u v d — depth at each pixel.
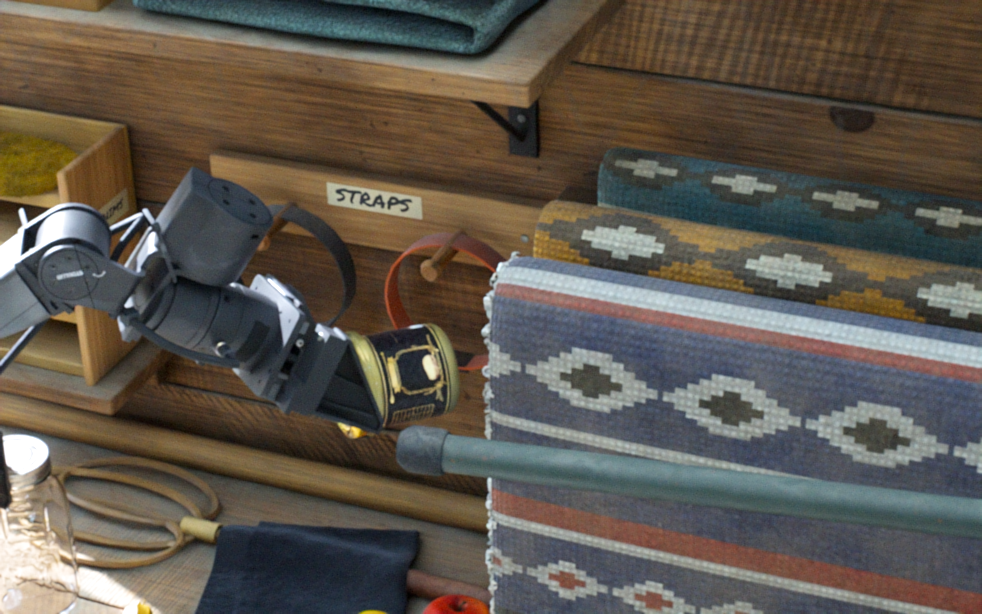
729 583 1.695
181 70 2.187
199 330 1.668
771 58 1.910
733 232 1.763
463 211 2.098
